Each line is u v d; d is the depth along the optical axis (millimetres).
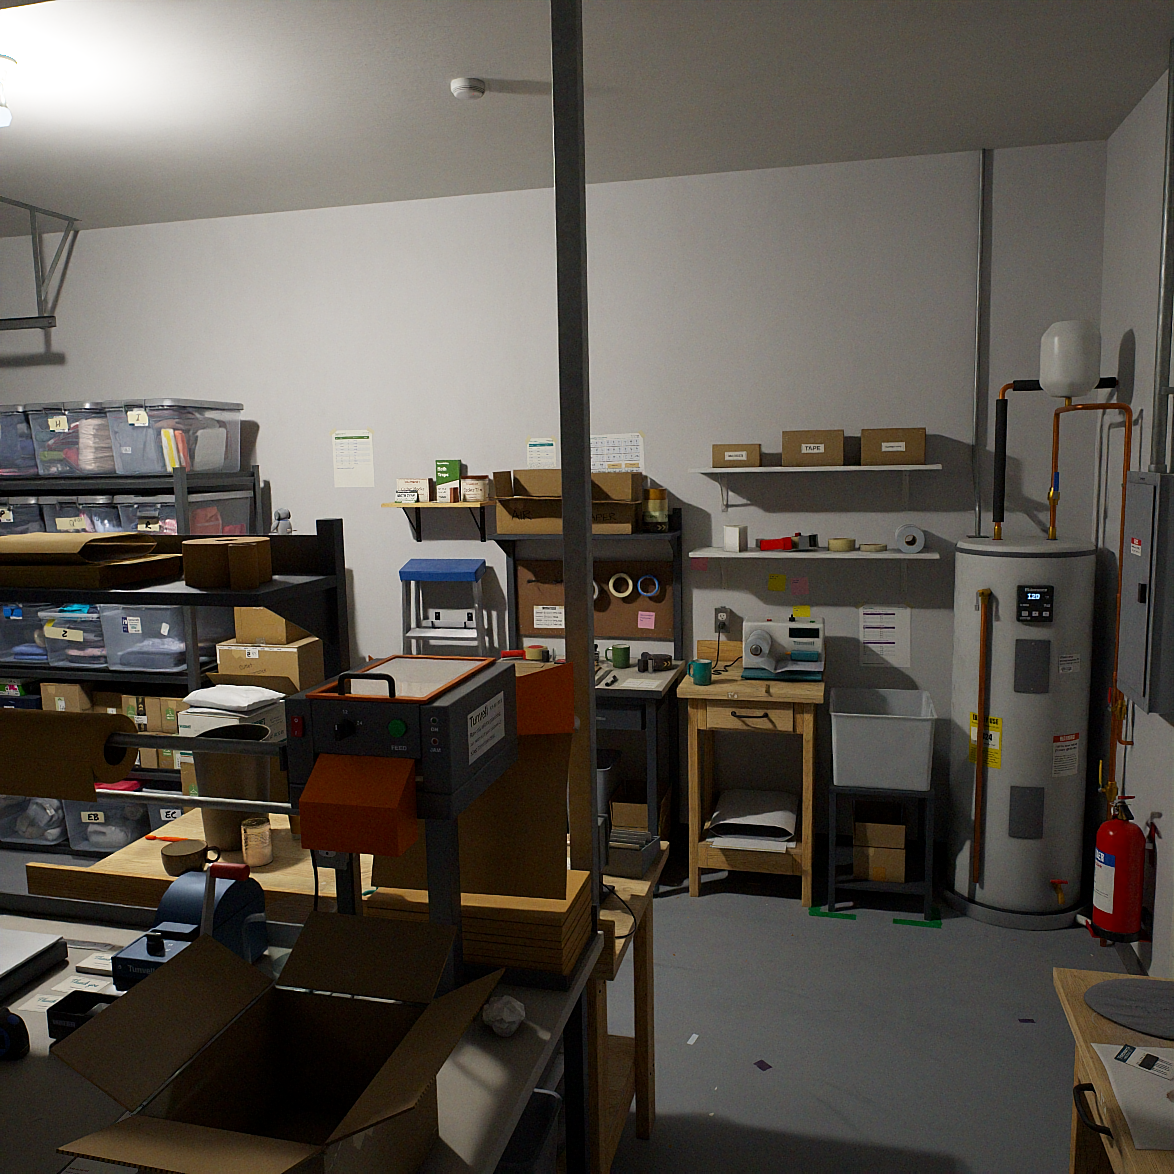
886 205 4173
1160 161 3272
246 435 5046
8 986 1778
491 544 4796
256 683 4418
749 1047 3111
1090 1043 1785
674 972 3572
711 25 2824
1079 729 3799
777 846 4062
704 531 4536
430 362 4755
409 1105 1062
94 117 3465
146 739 1749
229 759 2624
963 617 3909
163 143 3766
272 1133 1399
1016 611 3716
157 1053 1234
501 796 1832
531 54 3005
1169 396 3160
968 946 3713
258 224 4883
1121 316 3723
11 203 4561
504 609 4822
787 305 4322
